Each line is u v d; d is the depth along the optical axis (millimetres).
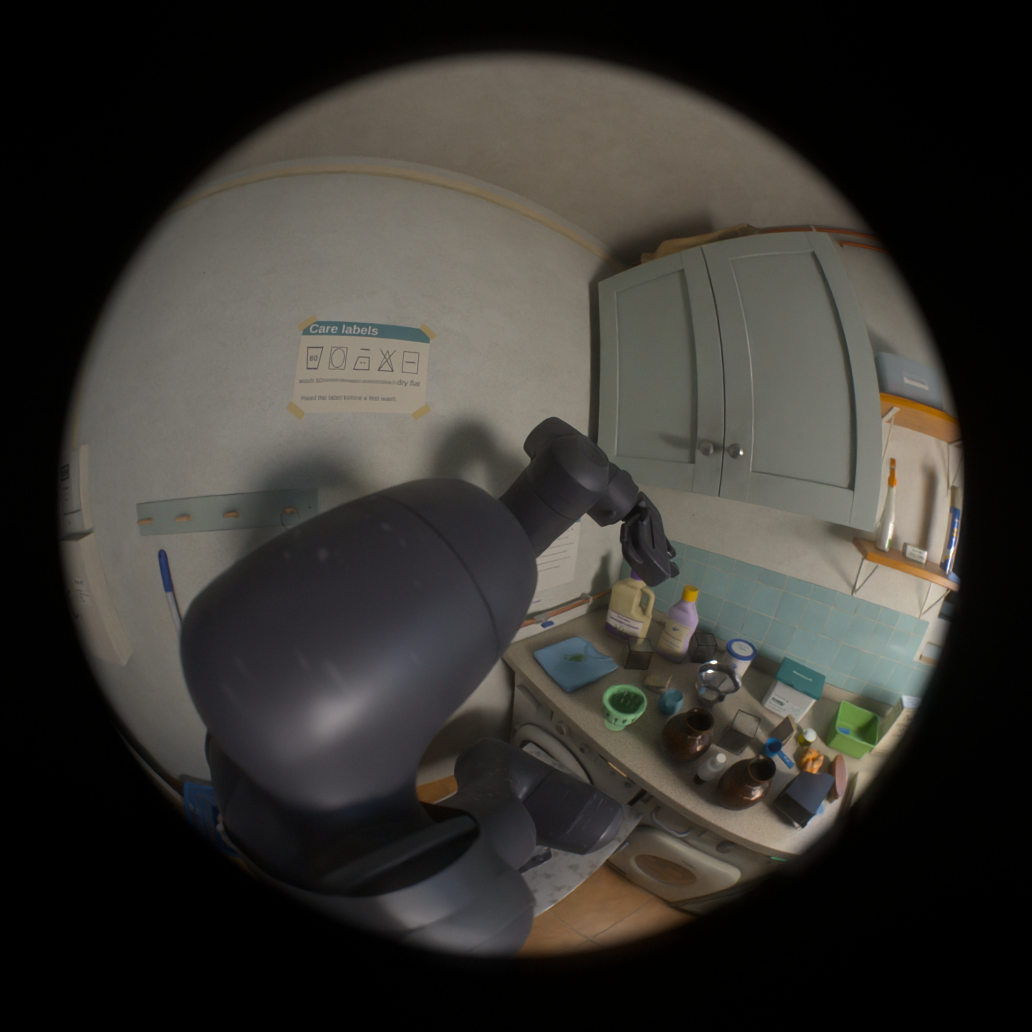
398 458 581
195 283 171
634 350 675
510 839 109
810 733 218
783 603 544
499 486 736
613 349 729
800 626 476
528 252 627
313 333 412
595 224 665
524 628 890
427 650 72
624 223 621
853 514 238
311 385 441
